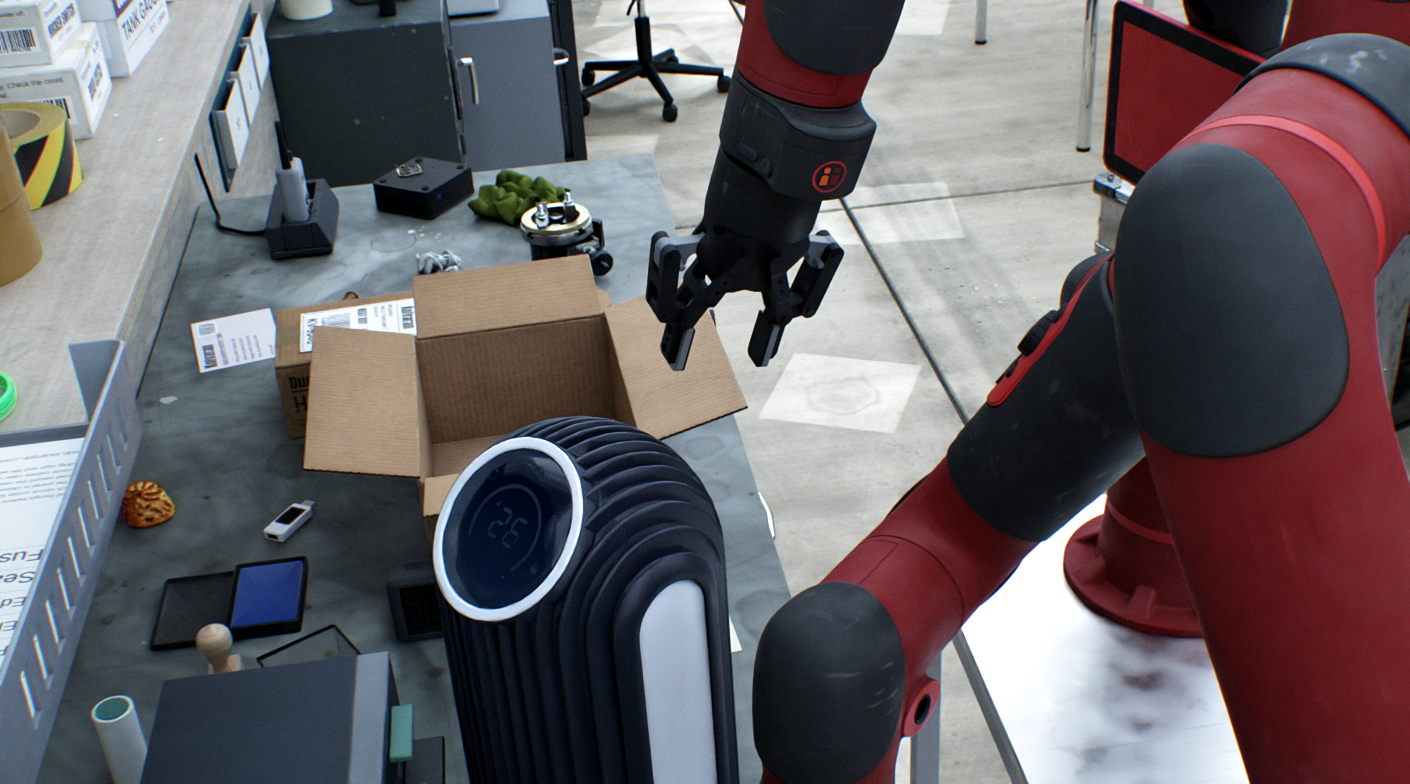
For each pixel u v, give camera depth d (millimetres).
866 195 4622
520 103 4036
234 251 2368
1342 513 650
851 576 992
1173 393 667
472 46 3948
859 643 934
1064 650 1514
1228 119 690
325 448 1535
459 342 1790
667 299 1076
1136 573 1546
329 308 1958
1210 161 651
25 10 1269
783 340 3899
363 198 2512
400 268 2279
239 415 1946
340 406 1609
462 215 2429
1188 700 1444
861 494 3305
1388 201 679
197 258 2355
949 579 1009
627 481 1147
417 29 3456
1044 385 907
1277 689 687
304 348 1868
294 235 2309
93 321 1017
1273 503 657
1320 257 636
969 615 1030
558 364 1824
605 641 1132
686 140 5087
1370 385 646
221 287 2263
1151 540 1522
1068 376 890
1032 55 5571
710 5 6324
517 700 1167
